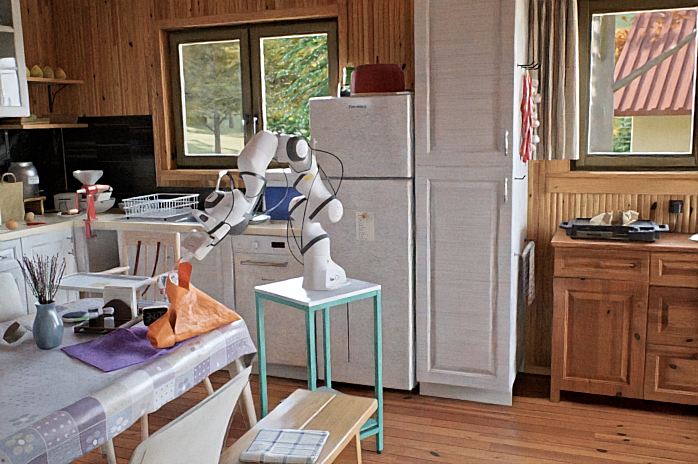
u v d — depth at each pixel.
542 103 3.673
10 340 2.322
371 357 3.720
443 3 3.314
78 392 1.901
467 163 3.391
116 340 2.275
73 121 4.821
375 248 3.612
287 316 3.900
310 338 2.734
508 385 3.493
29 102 4.716
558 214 3.836
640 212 3.681
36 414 1.759
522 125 3.463
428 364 3.635
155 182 4.766
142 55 4.652
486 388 3.538
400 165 3.492
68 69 4.893
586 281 3.423
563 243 3.419
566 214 3.820
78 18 4.793
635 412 3.458
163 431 1.405
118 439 3.288
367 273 3.651
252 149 2.565
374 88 3.607
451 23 3.313
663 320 3.327
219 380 4.022
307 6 4.175
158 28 4.552
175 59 4.609
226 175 4.541
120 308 2.561
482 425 3.353
